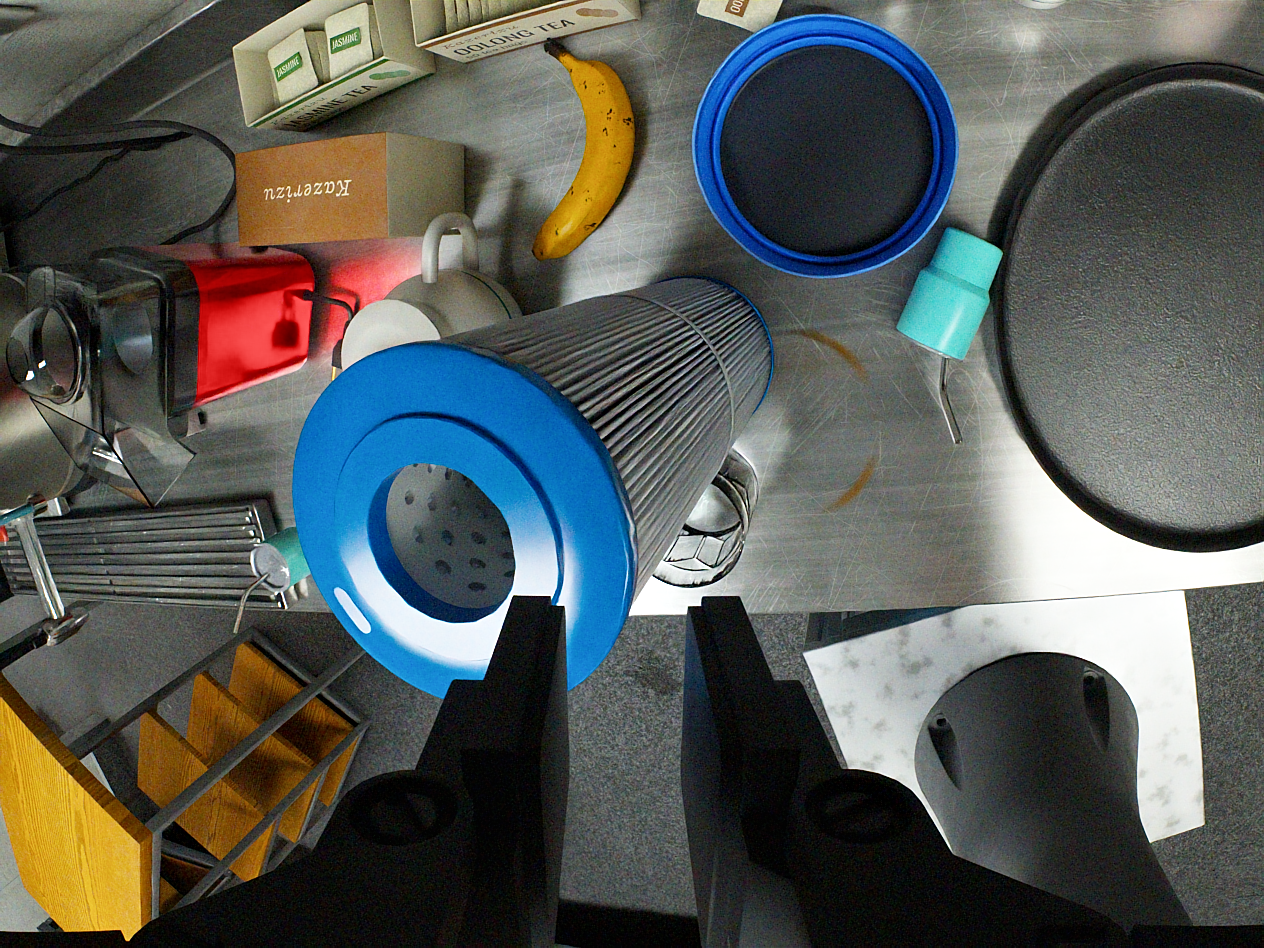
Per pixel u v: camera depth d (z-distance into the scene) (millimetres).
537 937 70
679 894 1977
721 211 500
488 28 457
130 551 854
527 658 81
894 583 567
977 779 583
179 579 799
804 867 53
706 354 354
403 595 239
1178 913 393
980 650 662
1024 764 555
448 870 51
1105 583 513
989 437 510
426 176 513
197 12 479
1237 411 438
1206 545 463
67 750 1037
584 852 2028
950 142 438
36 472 552
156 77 574
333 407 225
